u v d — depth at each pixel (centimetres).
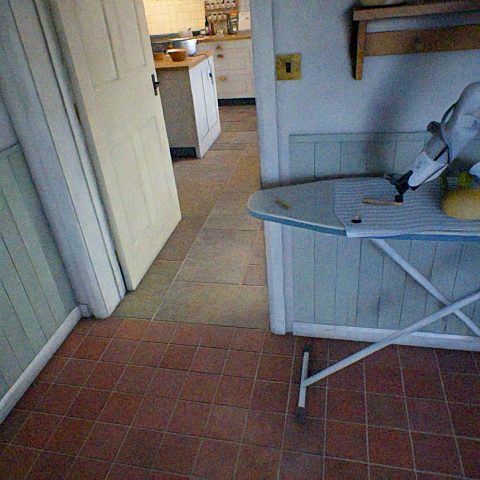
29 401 191.9
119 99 230.0
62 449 169.7
